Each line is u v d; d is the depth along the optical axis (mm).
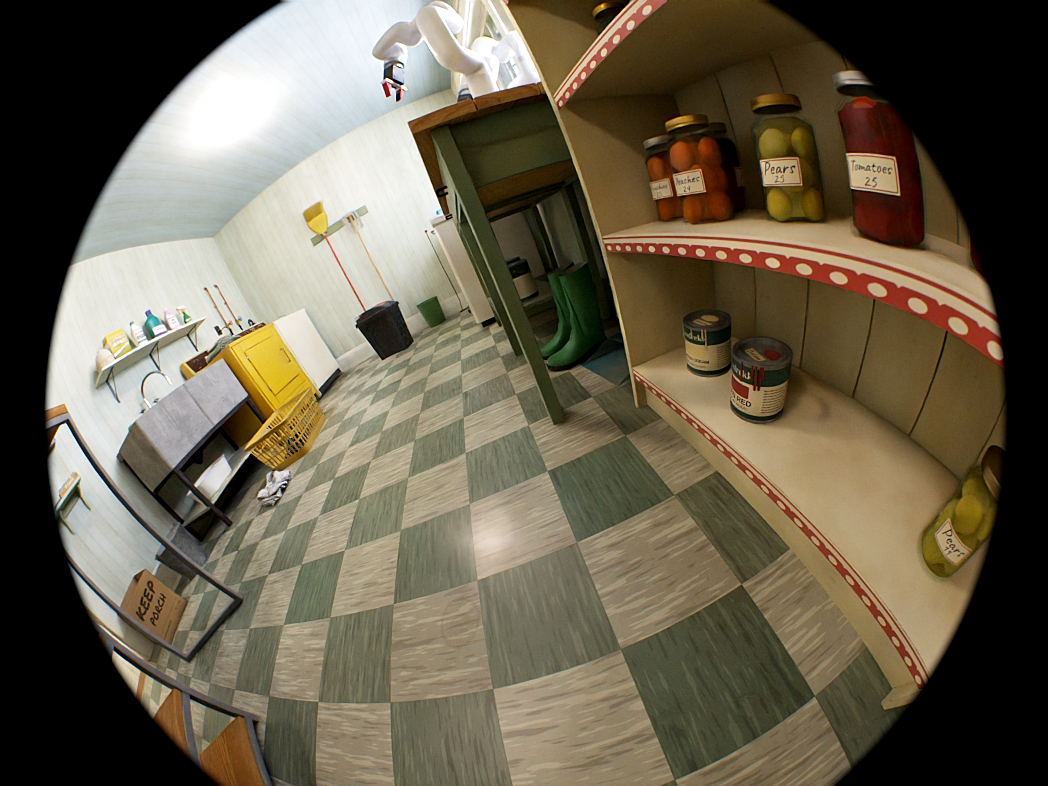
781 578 337
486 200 889
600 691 325
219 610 664
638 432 740
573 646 399
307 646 505
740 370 421
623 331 683
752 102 175
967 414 121
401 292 2914
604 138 436
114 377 786
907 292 94
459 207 719
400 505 847
